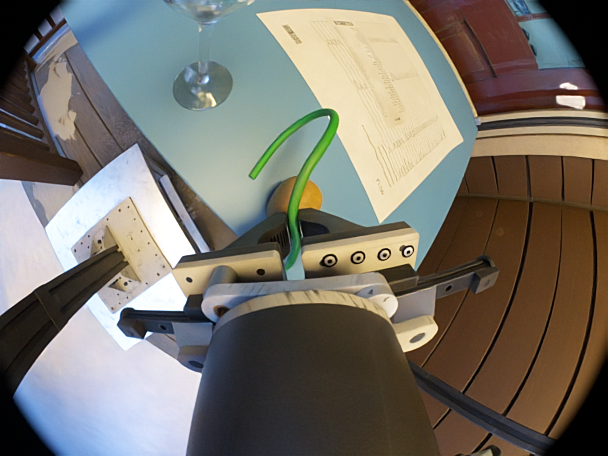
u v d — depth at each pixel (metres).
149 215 0.421
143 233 0.411
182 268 0.068
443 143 0.303
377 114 0.228
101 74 0.093
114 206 0.375
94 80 0.496
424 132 0.274
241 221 0.180
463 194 0.796
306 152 0.196
